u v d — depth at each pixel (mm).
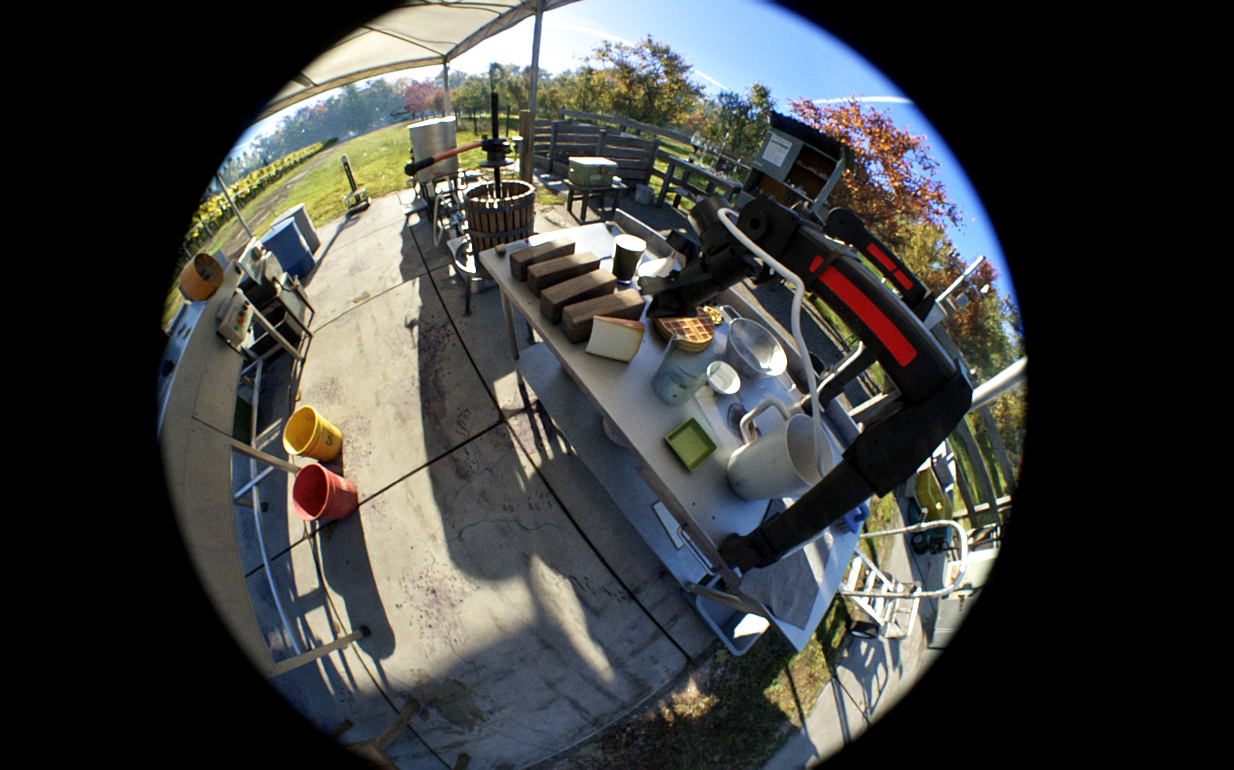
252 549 589
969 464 1994
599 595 984
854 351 418
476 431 1292
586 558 1068
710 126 4811
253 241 694
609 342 518
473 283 1694
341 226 2319
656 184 4051
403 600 801
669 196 3759
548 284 613
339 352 1370
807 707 555
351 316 1540
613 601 976
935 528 991
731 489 454
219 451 366
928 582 917
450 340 1550
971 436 1082
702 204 256
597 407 529
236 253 609
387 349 1446
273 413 1036
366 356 1394
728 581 468
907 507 1374
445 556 961
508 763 414
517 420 1358
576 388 1191
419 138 1346
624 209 3013
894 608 666
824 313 2616
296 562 692
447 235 2055
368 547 881
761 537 285
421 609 803
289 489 868
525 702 650
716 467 474
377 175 3692
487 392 1413
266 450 911
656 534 918
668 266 667
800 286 174
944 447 1246
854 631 750
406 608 785
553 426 1370
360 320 1532
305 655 284
